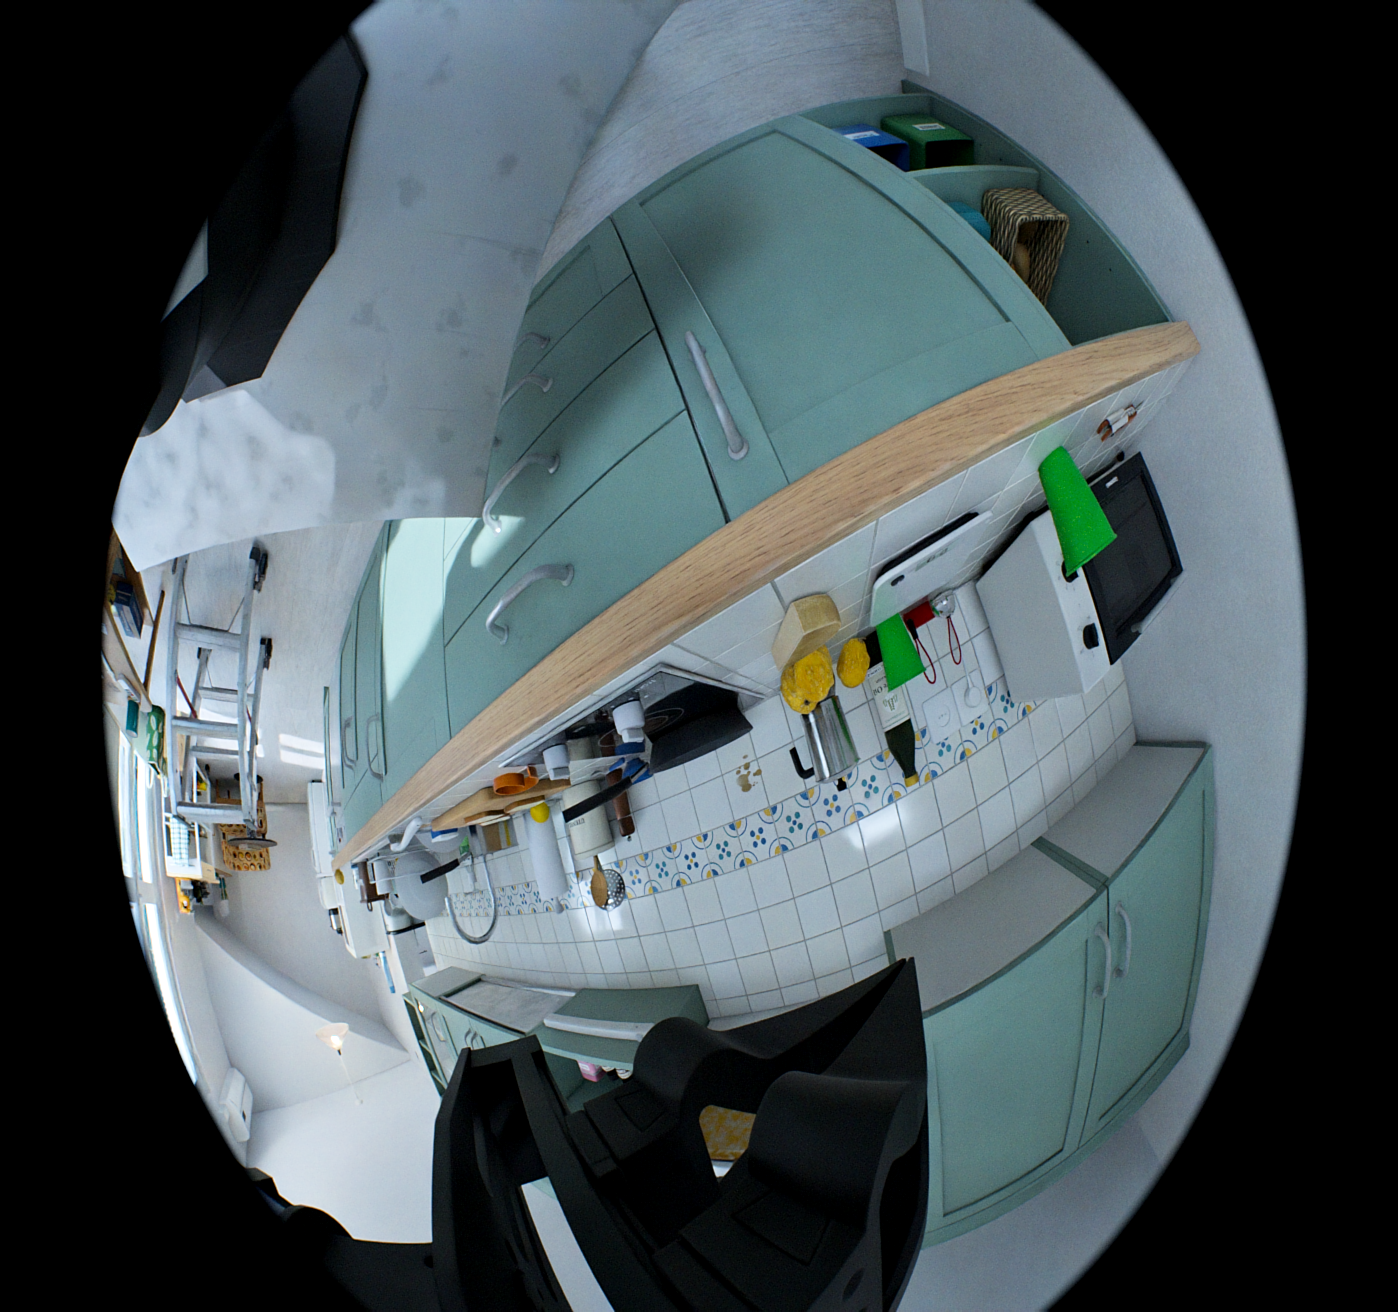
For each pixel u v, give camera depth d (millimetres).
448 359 154
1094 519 194
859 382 274
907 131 286
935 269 243
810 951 750
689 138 434
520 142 75
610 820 1009
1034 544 382
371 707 675
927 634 724
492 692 413
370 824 600
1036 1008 289
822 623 333
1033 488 310
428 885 975
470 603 458
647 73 276
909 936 608
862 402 265
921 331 250
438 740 472
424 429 181
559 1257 486
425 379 154
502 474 461
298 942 1573
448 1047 895
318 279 52
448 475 224
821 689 483
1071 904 314
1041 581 388
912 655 552
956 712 673
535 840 948
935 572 388
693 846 899
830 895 751
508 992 1048
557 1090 52
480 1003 949
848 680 630
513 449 458
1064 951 282
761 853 828
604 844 886
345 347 96
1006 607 529
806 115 338
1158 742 326
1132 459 256
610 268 435
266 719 1039
